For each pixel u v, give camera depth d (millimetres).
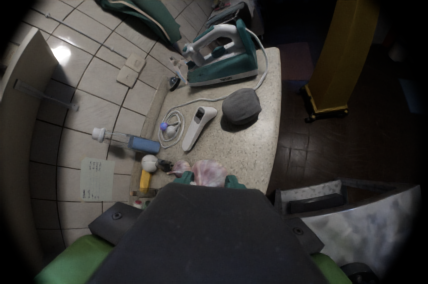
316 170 650
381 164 278
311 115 687
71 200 228
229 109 203
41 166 143
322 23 631
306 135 757
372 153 348
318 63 427
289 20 964
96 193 319
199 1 523
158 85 495
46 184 153
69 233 189
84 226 253
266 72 207
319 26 667
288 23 974
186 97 400
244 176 207
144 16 268
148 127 488
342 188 410
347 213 147
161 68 490
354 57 191
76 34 147
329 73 361
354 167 443
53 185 176
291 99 890
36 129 125
